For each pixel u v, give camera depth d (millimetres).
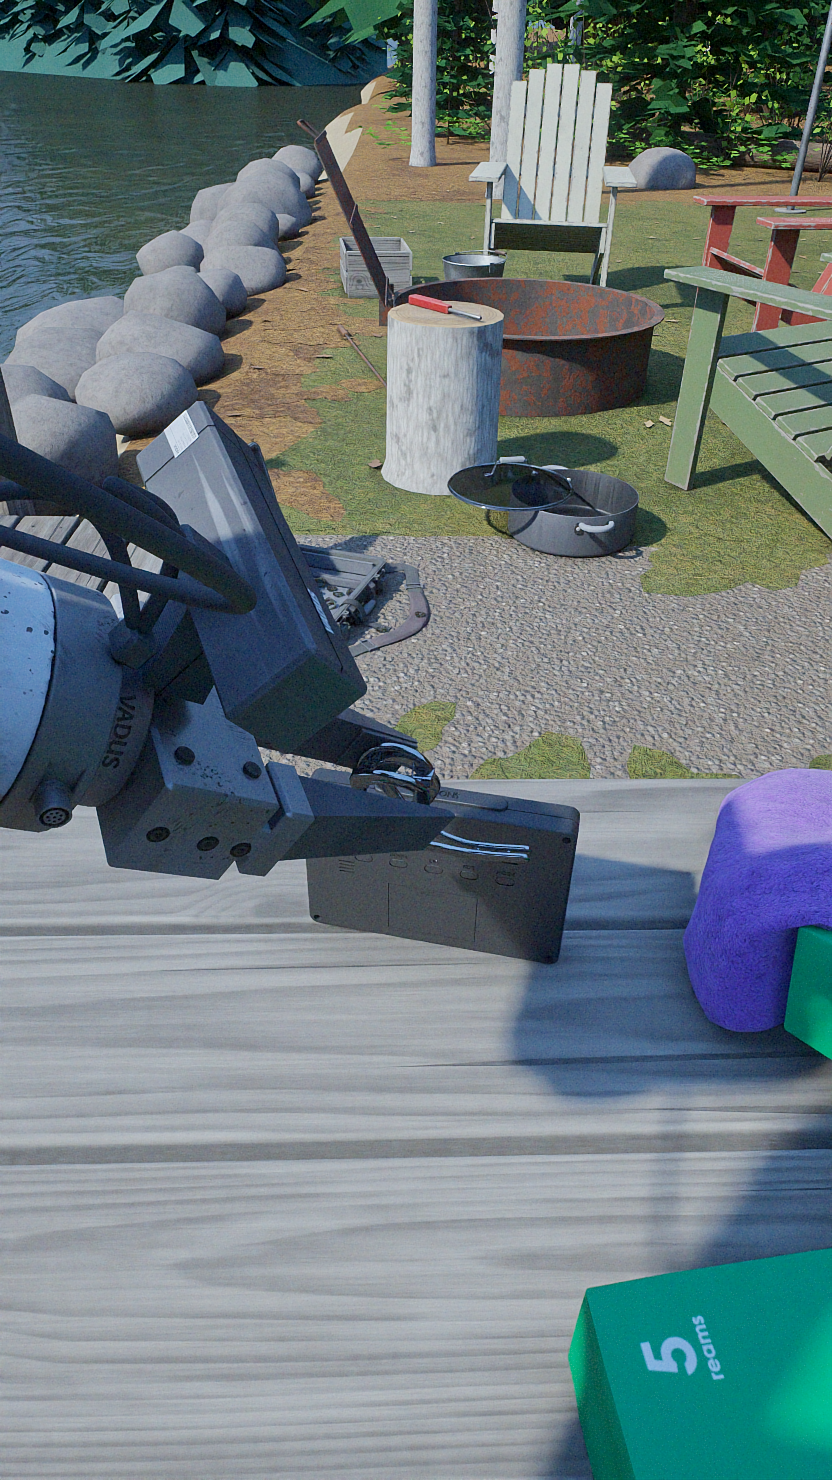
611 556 2262
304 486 2578
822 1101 482
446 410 2438
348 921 564
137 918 574
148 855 290
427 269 5183
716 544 2330
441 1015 520
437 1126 467
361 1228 425
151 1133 460
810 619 2029
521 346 2992
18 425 2463
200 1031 508
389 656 1867
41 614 258
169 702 299
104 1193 436
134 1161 467
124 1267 410
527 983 540
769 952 475
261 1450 357
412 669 1830
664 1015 524
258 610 246
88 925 573
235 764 298
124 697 280
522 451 2848
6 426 2264
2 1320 392
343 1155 470
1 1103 472
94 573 224
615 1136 468
